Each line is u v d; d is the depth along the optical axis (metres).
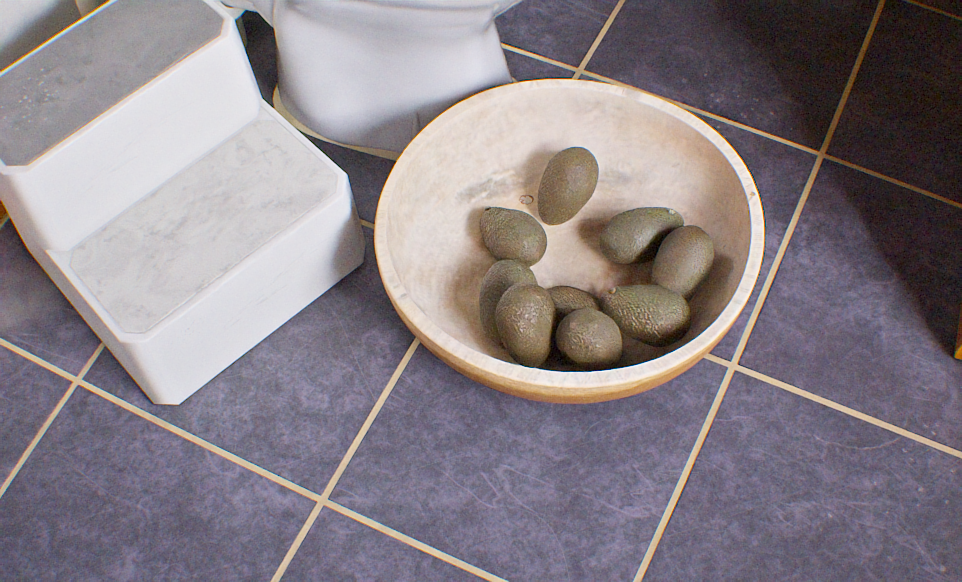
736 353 1.361
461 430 1.318
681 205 1.404
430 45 1.361
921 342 1.360
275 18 1.405
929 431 1.298
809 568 1.219
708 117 1.548
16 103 1.240
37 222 1.256
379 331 1.388
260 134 1.372
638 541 1.243
